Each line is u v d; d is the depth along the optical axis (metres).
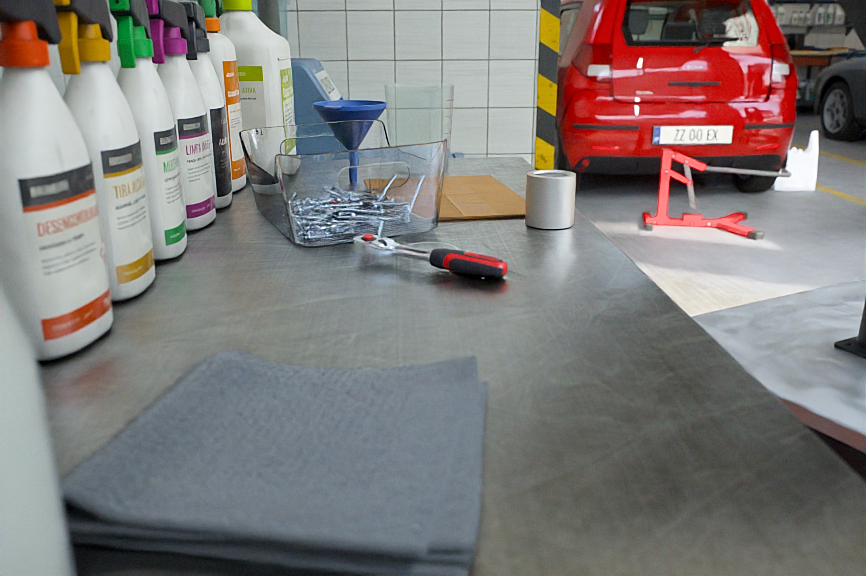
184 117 0.899
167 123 0.793
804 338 0.773
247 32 1.217
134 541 0.356
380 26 2.436
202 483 0.386
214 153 1.032
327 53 2.454
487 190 1.162
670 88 5.052
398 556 0.335
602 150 5.182
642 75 5.045
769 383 0.674
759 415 0.481
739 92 5.090
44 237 0.538
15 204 0.525
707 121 5.077
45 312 0.551
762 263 4.005
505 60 2.485
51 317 0.554
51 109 0.545
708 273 3.842
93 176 0.594
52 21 0.560
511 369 0.549
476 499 0.377
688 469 0.422
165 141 0.786
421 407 0.464
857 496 0.396
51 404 0.500
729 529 0.370
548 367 0.552
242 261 0.816
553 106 2.531
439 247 0.866
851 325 0.807
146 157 0.776
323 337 0.609
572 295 0.704
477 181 1.234
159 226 0.799
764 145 5.201
